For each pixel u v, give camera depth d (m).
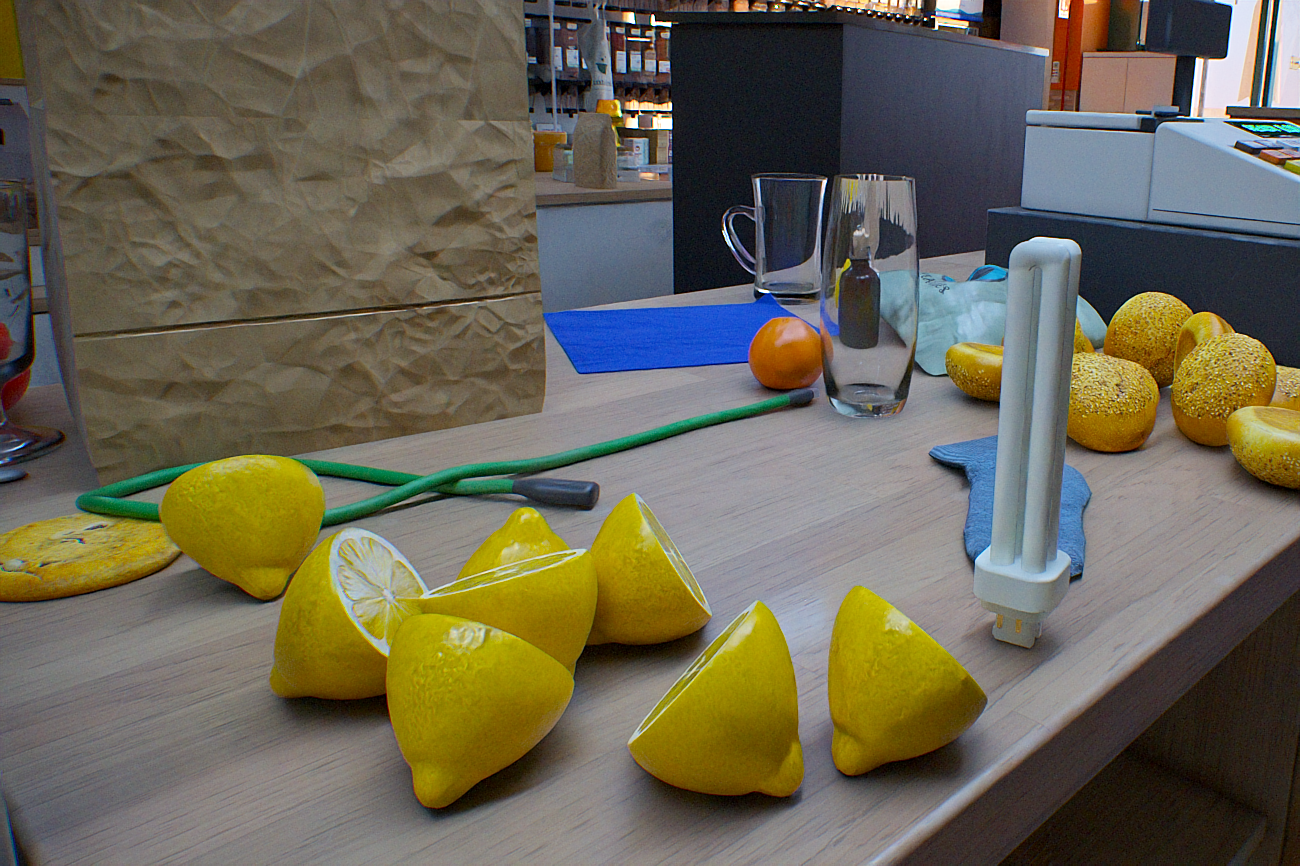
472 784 0.317
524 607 0.348
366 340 0.616
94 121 0.516
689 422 0.674
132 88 0.522
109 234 0.528
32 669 0.381
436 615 0.323
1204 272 0.945
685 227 2.022
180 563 0.468
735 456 0.633
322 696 0.360
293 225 0.581
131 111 0.525
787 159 1.886
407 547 0.493
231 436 0.582
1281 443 0.590
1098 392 0.663
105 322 0.534
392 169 0.609
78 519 0.480
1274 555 0.527
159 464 0.563
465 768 0.313
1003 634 0.426
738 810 0.321
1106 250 1.005
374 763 0.336
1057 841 0.727
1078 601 0.464
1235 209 0.948
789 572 0.482
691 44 1.935
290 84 0.568
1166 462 0.652
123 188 0.528
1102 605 0.462
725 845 0.306
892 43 1.948
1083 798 0.773
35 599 0.429
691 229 2.016
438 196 0.628
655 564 0.390
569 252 2.941
